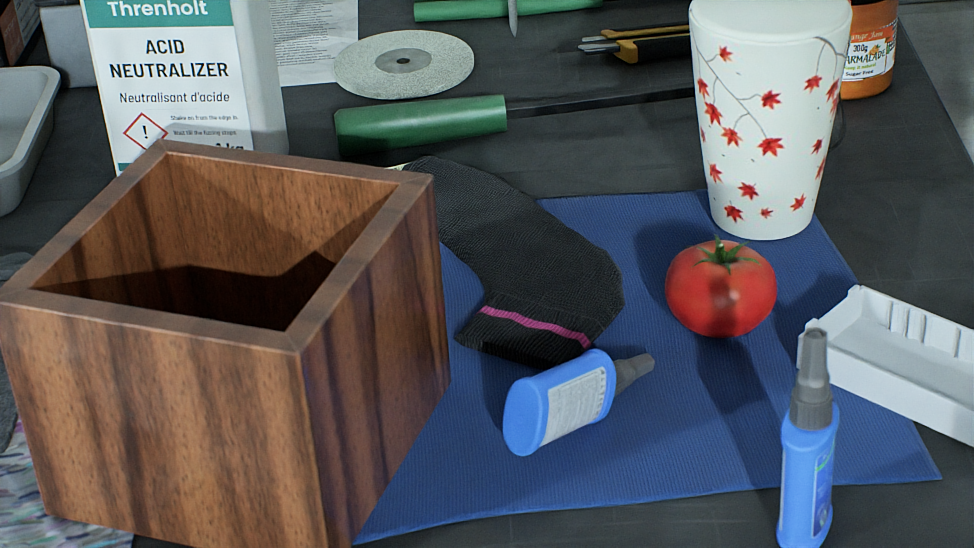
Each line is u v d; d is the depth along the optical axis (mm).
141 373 722
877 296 879
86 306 722
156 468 752
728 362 870
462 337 893
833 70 904
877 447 805
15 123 1138
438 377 848
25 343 737
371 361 759
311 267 843
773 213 949
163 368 715
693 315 863
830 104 919
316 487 723
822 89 905
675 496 784
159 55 975
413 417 822
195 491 752
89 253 780
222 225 848
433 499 793
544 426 780
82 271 777
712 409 838
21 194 1045
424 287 810
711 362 871
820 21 888
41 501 809
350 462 752
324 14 1270
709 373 863
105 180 1075
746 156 926
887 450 803
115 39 972
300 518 737
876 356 862
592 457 813
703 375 862
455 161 1068
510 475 805
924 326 866
